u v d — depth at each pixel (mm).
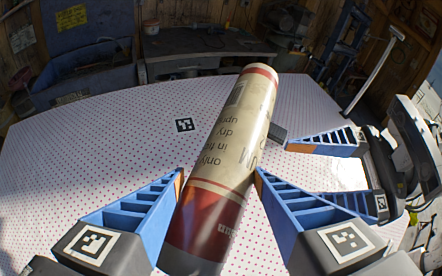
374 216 106
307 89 942
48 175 385
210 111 676
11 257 146
